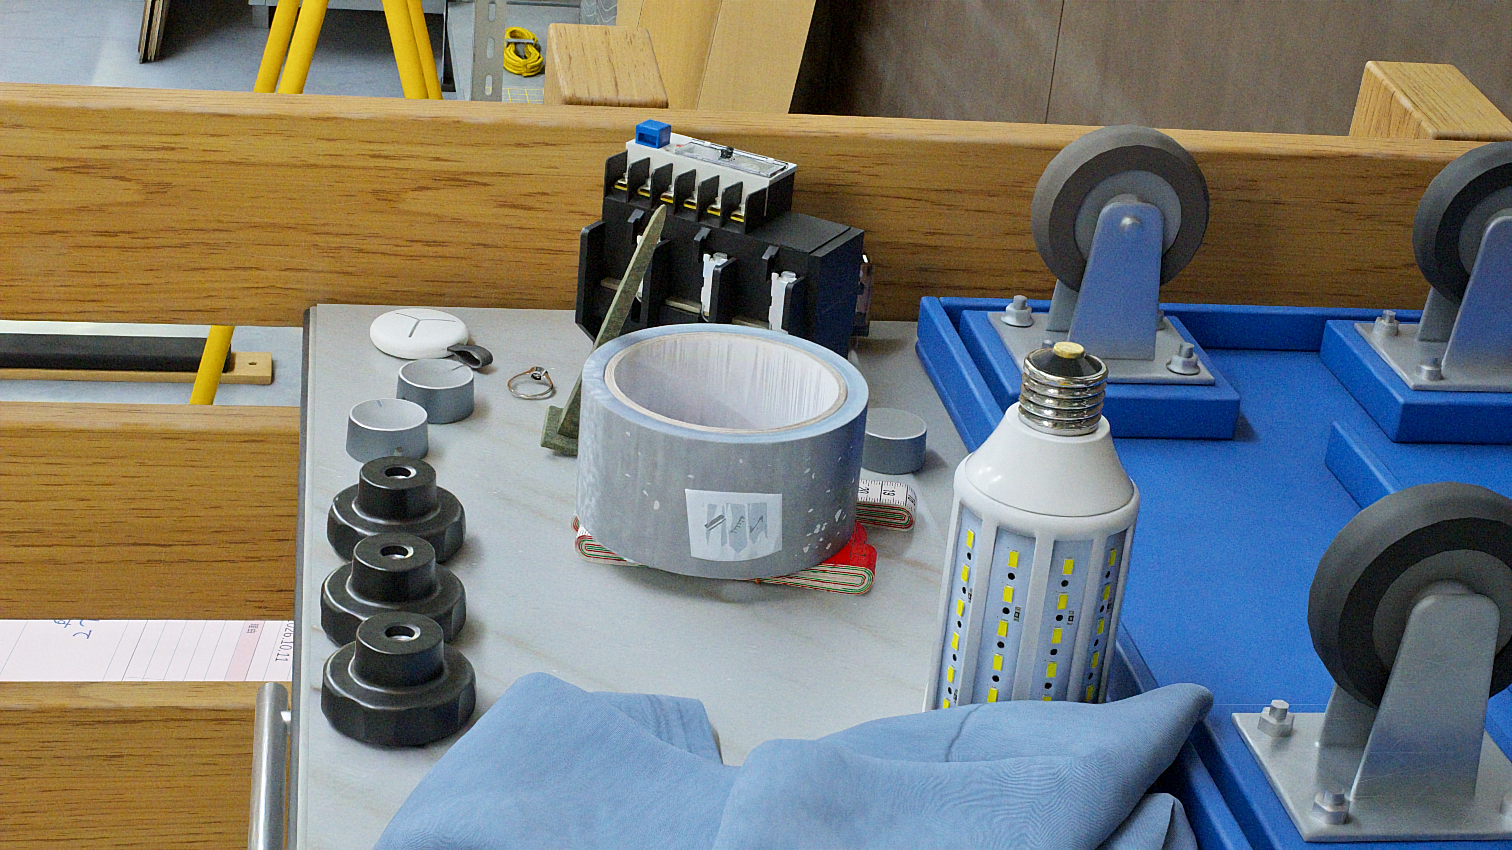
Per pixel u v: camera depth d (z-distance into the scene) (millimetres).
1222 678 850
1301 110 1558
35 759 1202
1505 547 718
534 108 1082
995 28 2269
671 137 1053
